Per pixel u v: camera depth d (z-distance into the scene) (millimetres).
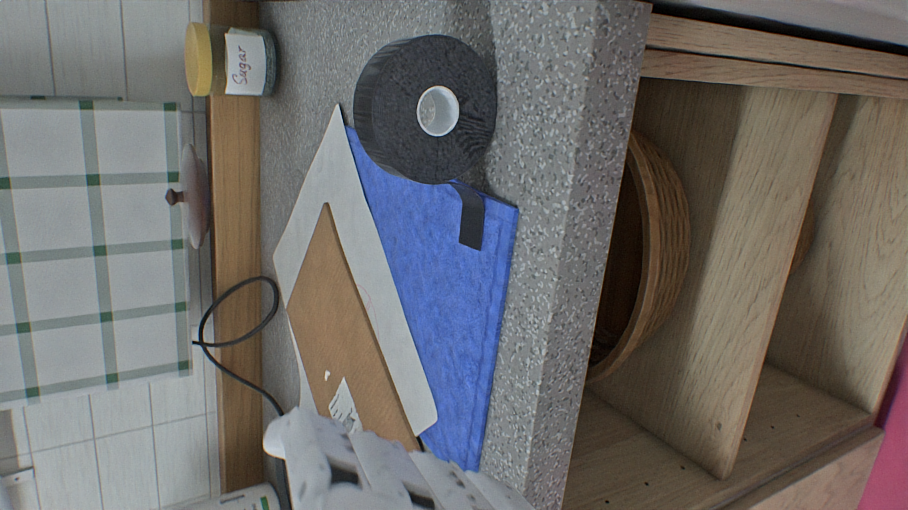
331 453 146
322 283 642
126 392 854
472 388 423
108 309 743
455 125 362
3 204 652
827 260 918
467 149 370
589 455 739
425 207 452
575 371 382
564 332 365
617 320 814
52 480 837
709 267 698
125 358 773
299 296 718
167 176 732
